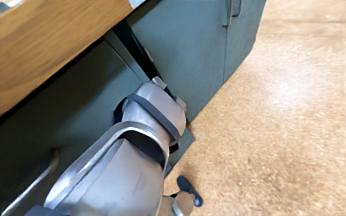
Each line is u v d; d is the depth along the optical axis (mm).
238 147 732
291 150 635
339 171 537
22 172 171
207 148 795
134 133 97
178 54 417
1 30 82
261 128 741
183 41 402
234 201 612
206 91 760
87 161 55
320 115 668
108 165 51
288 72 866
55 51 105
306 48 914
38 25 91
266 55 1015
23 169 170
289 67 883
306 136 642
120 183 51
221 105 924
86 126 203
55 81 145
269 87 859
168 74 434
